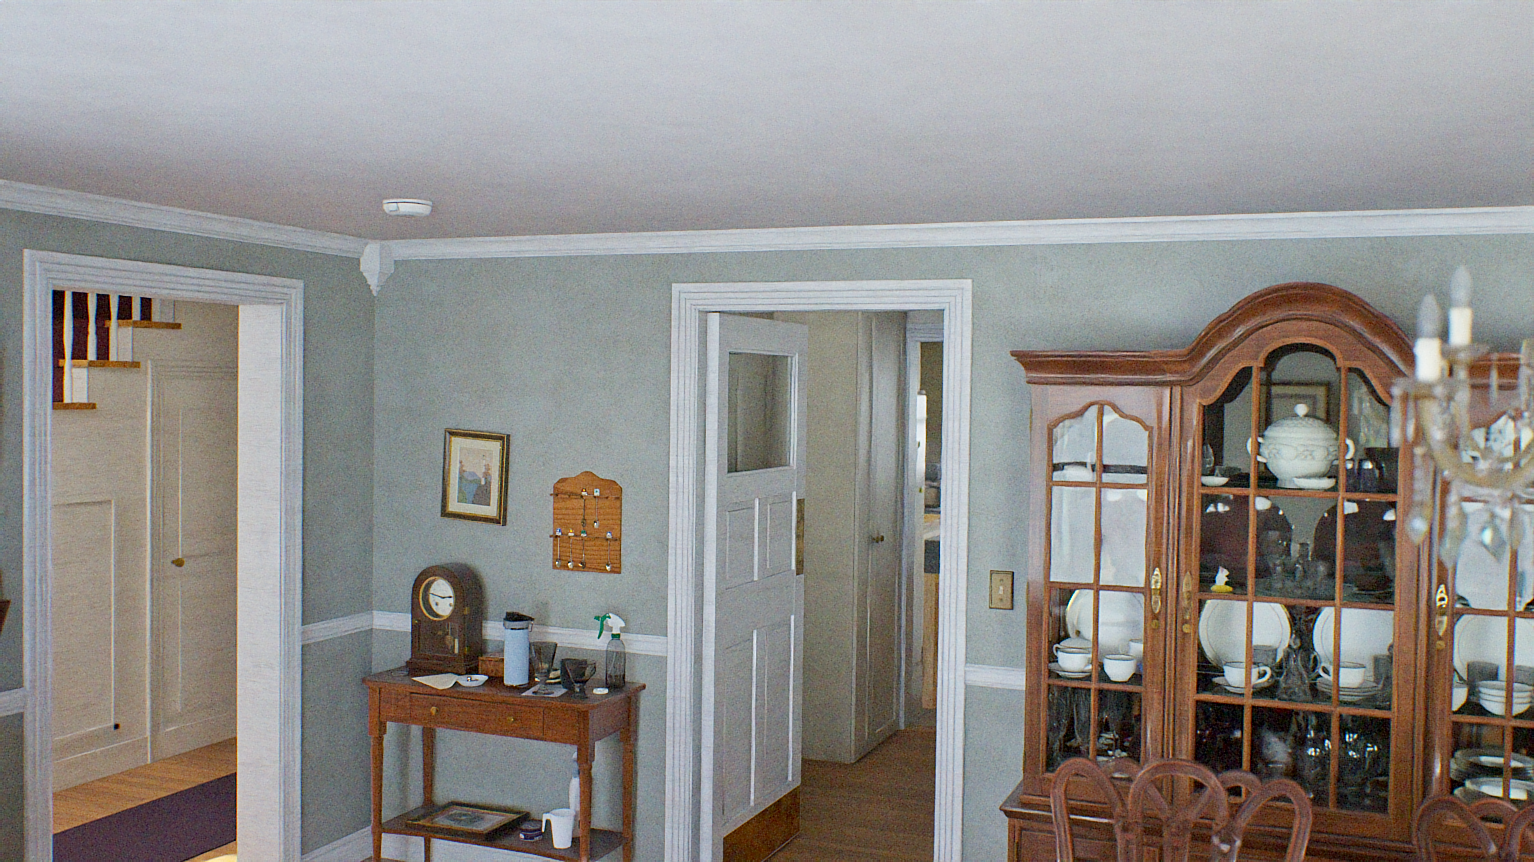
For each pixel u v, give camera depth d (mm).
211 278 4433
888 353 7016
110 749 6243
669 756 4767
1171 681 3715
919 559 8430
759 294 4615
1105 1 1848
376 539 5225
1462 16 1888
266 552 4788
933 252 4409
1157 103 2492
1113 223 4164
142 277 4171
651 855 4821
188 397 6631
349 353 5080
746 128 2796
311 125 2830
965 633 4377
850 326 6602
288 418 4775
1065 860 2938
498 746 5043
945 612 4405
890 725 7177
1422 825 2728
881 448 6946
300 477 4826
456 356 5078
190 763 6463
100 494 6162
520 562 4994
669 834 4772
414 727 5178
